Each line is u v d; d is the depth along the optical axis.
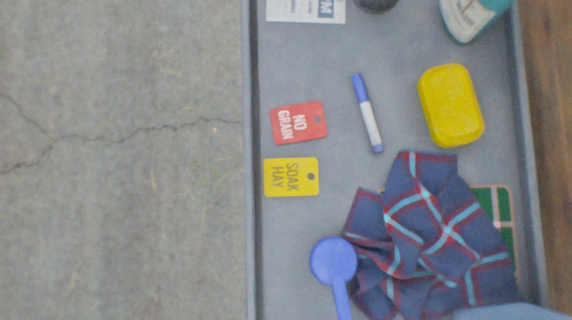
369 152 0.823
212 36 1.691
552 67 1.274
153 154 1.633
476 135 0.783
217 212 1.605
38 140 1.641
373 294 0.789
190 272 1.578
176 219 1.602
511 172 0.817
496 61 0.845
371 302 0.787
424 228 0.789
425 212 0.789
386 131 0.828
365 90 0.823
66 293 1.570
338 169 0.819
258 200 0.812
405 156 0.815
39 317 1.560
